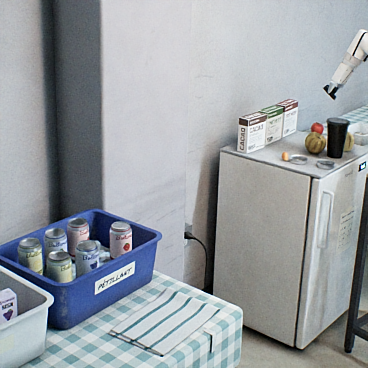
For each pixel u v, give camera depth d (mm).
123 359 1710
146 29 2225
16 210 2269
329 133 2880
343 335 3161
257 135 2954
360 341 3120
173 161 2513
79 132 2254
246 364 2932
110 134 2212
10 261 1854
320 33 3623
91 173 2268
